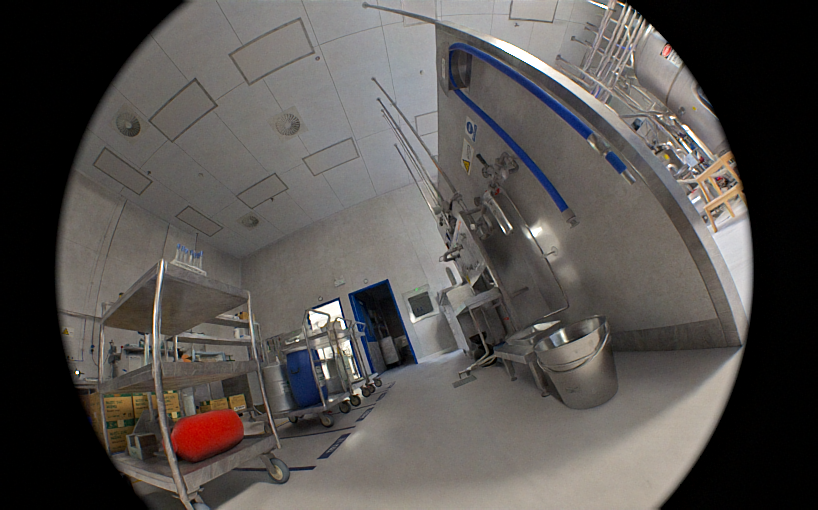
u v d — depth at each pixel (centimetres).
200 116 219.0
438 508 35.1
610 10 133.6
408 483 49.6
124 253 226.5
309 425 156.1
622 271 59.8
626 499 14.7
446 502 36.5
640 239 48.4
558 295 107.8
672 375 32.3
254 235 540.5
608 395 44.7
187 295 66.3
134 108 137.8
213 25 120.4
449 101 135.5
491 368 161.4
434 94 355.4
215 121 241.8
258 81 223.6
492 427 68.2
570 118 50.1
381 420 126.9
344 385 185.3
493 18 217.3
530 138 82.4
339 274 538.6
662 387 32.0
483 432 67.3
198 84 176.4
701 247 27.7
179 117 198.4
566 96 52.3
